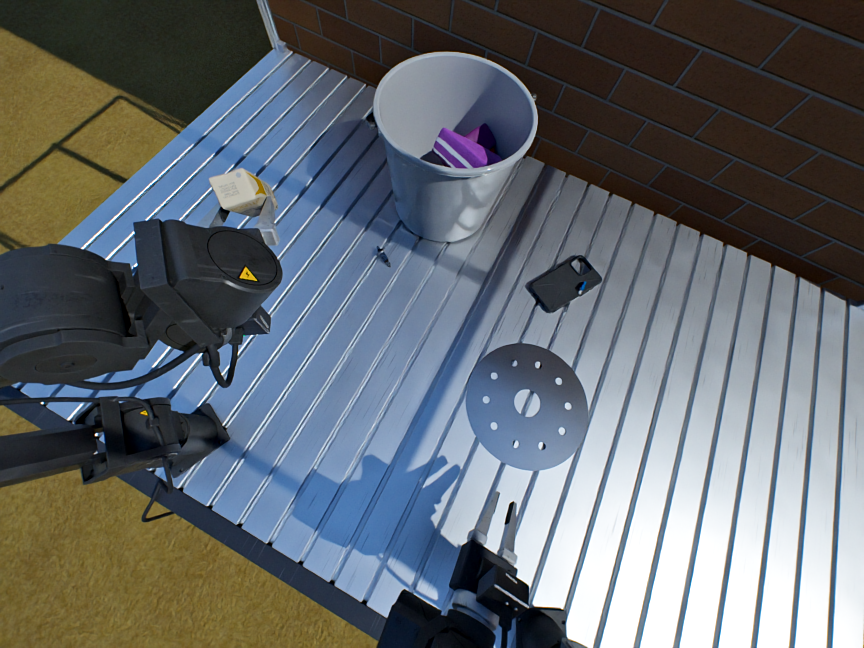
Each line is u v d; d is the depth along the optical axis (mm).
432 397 633
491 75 614
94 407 432
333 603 519
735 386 684
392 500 570
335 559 536
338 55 1038
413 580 544
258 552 535
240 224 731
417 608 381
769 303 758
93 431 405
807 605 560
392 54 947
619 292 739
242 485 562
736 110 678
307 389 623
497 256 763
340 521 554
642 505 595
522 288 726
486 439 613
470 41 818
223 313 241
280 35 1084
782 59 591
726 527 592
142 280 195
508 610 347
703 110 705
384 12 862
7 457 342
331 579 537
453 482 586
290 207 763
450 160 615
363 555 540
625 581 554
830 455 649
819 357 719
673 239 811
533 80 820
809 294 773
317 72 907
